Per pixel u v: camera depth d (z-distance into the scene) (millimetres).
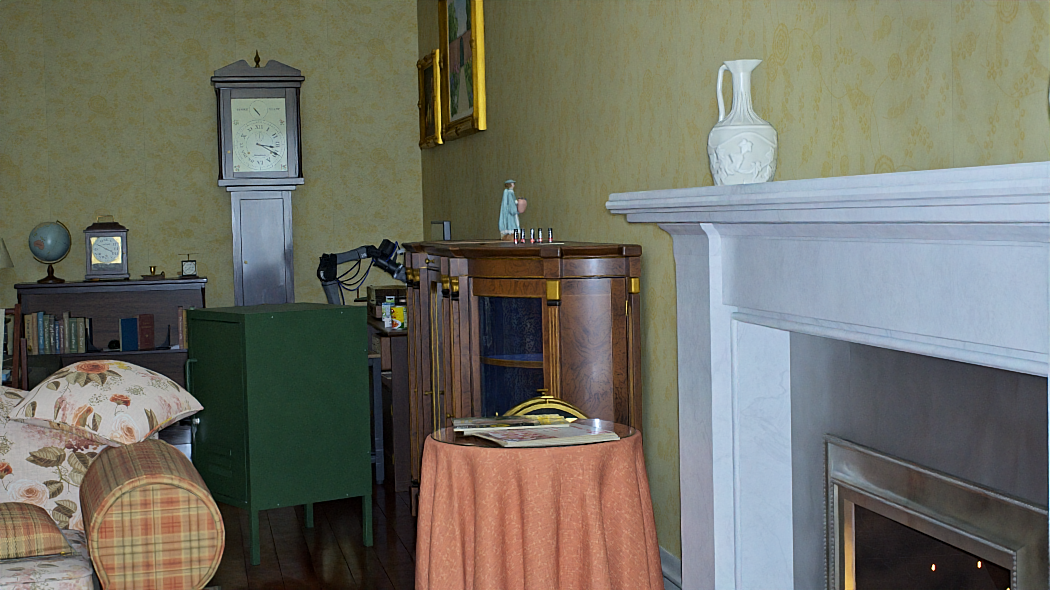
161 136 8846
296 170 8791
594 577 3795
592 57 5151
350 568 5439
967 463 2582
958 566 3057
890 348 2588
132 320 8621
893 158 2952
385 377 7488
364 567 5449
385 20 9078
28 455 4111
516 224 5655
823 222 2490
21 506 3804
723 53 3878
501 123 6721
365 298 8779
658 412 4542
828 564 3155
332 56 9025
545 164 5901
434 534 3892
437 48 8407
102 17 8750
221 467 5689
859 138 3100
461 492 3882
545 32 5823
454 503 3873
